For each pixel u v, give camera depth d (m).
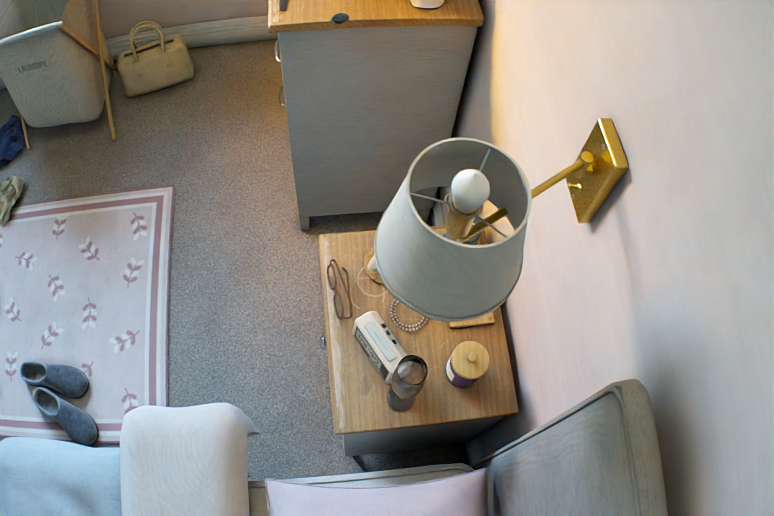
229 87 2.222
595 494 0.663
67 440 1.610
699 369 0.569
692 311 0.583
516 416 1.255
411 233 0.586
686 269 0.591
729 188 0.496
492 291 0.631
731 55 0.450
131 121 2.132
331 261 1.260
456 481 1.090
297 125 1.472
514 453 1.016
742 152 0.466
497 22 1.153
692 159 0.558
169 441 1.053
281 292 1.880
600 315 0.824
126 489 1.012
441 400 1.183
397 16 1.165
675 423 0.618
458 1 1.201
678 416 0.611
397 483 1.196
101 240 1.907
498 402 1.188
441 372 1.208
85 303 1.808
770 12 0.352
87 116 1.960
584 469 0.700
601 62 0.737
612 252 0.773
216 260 1.911
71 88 1.806
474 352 1.113
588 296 0.862
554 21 0.870
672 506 0.608
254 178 2.051
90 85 1.863
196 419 1.081
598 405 0.670
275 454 1.666
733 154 0.481
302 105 1.404
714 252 0.534
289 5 1.164
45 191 1.982
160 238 1.925
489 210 1.364
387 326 1.242
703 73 0.508
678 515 0.590
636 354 0.718
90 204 1.964
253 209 1.998
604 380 0.817
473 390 1.196
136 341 1.770
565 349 0.964
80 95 1.852
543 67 0.946
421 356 1.220
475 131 1.420
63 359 1.721
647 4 0.587
